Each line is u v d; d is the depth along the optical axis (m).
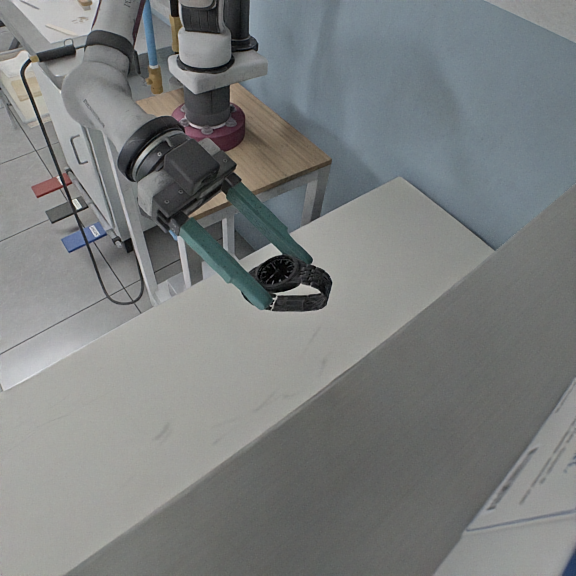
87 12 1.342
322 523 0.152
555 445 0.147
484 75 0.745
